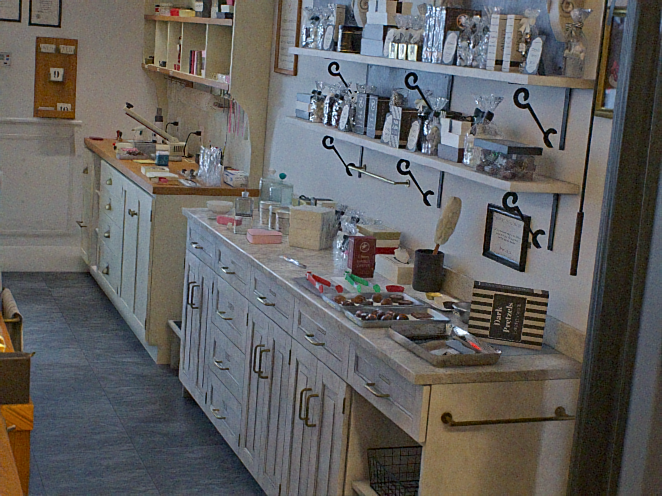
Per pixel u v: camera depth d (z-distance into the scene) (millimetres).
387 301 3517
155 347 5848
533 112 3167
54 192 7631
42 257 7676
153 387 5445
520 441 3023
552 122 3276
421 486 2944
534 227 3363
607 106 3013
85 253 7550
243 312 4362
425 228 4047
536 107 3358
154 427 4910
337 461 3436
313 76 5132
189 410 5162
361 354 3267
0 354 2109
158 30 7274
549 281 3284
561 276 3226
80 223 7735
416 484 3449
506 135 3520
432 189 3997
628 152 2724
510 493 3045
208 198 5735
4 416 2107
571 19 3122
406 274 3910
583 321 3122
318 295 3613
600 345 2823
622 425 2730
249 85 5693
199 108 6966
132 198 6120
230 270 4543
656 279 734
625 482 763
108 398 5237
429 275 3797
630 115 2710
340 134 4223
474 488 3001
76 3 7438
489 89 3622
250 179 5793
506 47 3137
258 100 5725
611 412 2831
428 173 4028
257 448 4181
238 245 4375
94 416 4986
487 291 3178
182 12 6774
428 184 4028
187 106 7247
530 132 3388
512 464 3029
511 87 3494
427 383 2886
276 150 5616
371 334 3217
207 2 6347
